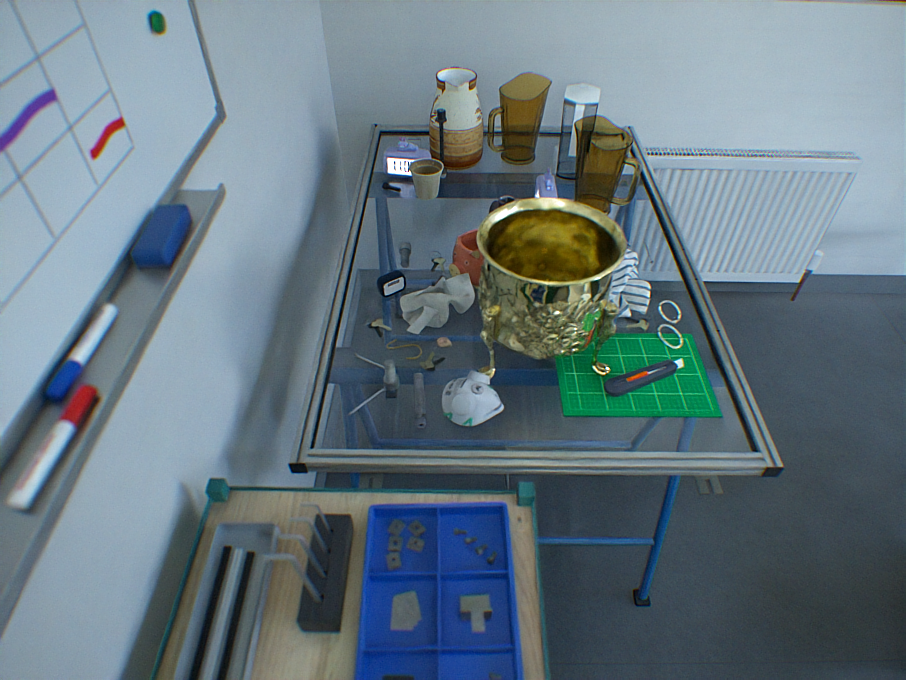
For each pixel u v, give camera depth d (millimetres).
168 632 754
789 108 1952
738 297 2504
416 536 850
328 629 753
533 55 1846
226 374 1084
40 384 571
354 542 852
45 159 578
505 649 734
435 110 1628
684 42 1808
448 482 1874
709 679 1468
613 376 1156
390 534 857
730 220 2164
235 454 1130
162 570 845
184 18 867
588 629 1558
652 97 1936
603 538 1489
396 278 1300
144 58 759
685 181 2054
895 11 1723
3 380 526
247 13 1158
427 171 1619
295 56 1504
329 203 1929
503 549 841
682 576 1657
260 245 1263
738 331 2358
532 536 859
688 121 1994
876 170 2110
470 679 721
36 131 563
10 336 535
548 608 1597
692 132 2022
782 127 2001
